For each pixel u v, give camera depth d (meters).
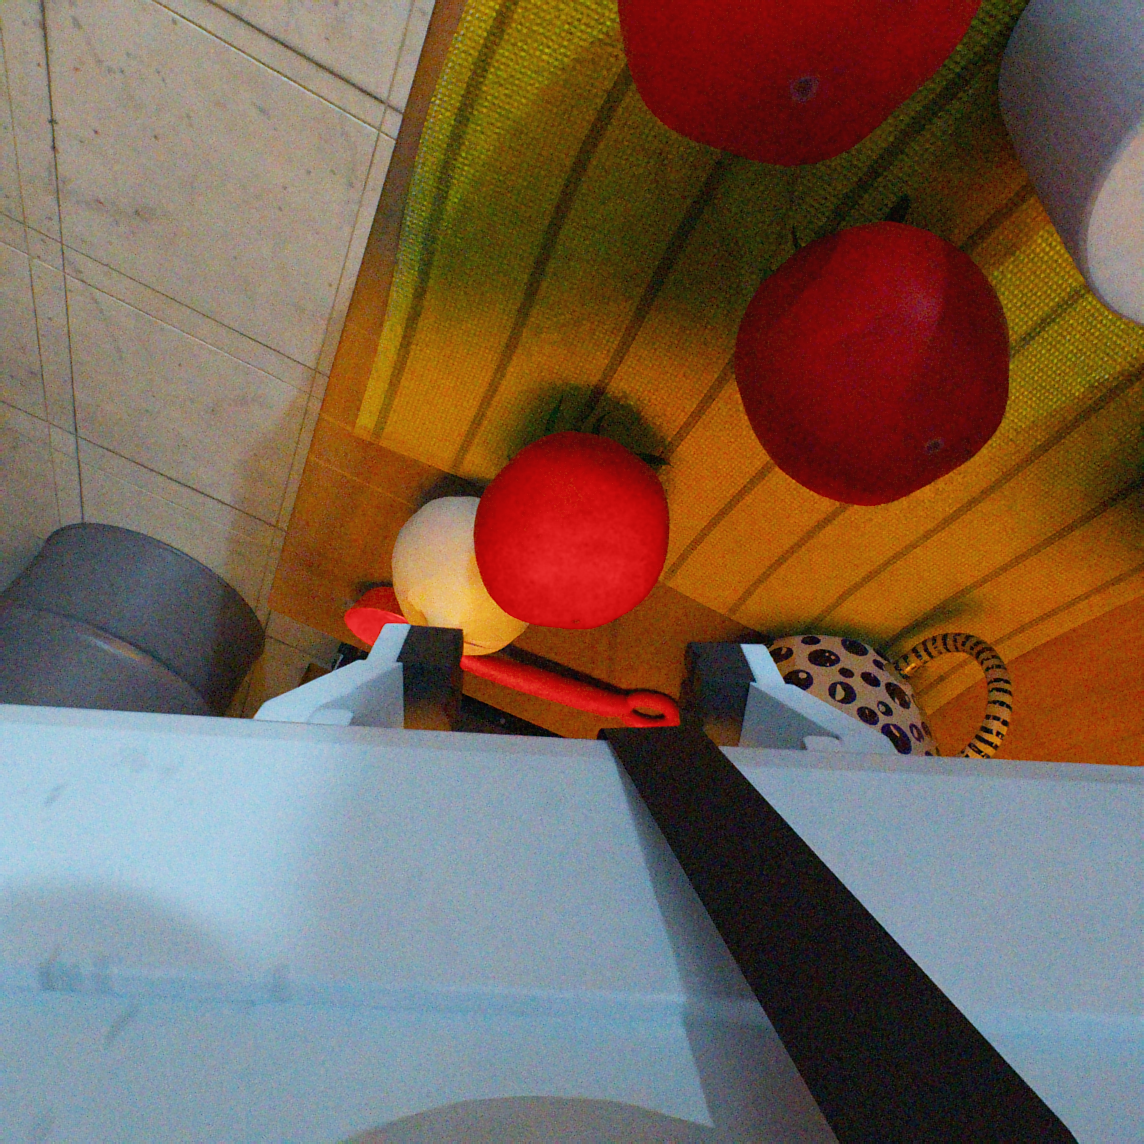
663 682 0.360
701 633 0.326
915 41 0.111
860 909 0.059
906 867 0.077
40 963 0.060
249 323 1.309
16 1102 0.053
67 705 1.575
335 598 0.364
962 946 0.068
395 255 0.224
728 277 0.207
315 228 1.151
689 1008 0.062
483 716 1.174
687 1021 0.062
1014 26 0.155
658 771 0.085
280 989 0.061
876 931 0.057
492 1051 0.059
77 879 0.068
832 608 0.296
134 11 0.975
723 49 0.114
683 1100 0.056
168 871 0.070
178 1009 0.060
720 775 0.084
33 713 0.092
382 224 0.217
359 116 1.015
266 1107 0.054
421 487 0.295
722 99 0.120
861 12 0.107
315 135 1.046
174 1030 0.059
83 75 1.050
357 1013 0.061
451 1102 0.055
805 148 0.128
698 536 0.282
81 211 1.212
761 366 0.165
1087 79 0.119
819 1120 0.055
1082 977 0.066
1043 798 0.088
